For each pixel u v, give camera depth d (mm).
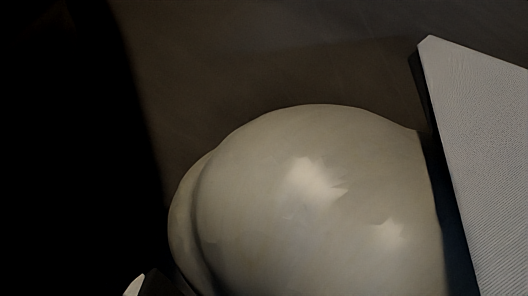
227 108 133
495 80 79
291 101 131
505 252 50
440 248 99
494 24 122
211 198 105
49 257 151
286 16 125
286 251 102
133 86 133
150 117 135
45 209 146
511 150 62
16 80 100
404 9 122
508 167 60
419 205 100
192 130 136
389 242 98
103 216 145
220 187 105
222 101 133
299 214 101
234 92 132
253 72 130
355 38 125
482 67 86
